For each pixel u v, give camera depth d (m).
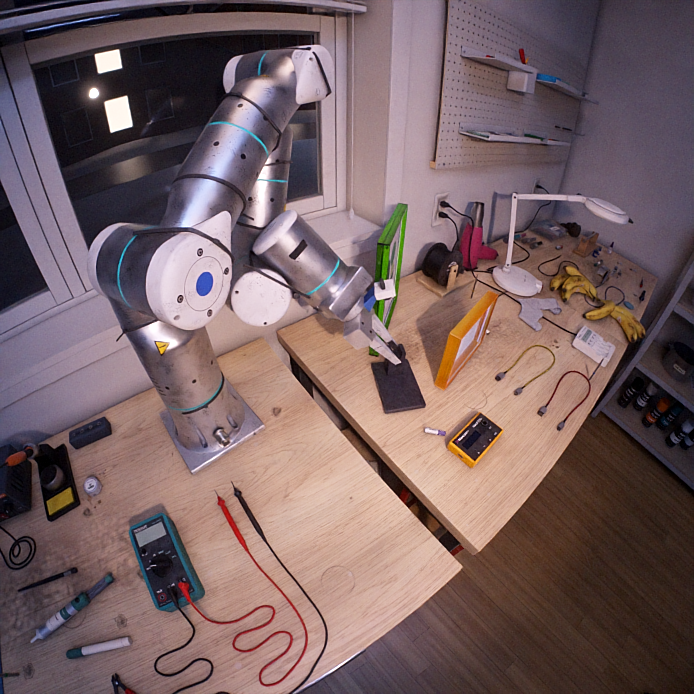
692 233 0.979
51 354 0.537
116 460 0.588
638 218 1.191
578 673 0.683
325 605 0.417
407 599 0.420
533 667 0.739
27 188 0.456
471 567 1.070
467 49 0.647
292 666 0.344
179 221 0.346
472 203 1.096
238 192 0.382
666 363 1.159
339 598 0.426
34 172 0.449
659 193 1.046
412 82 0.666
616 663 0.671
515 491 0.545
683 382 1.098
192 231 0.337
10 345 0.558
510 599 0.950
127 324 0.419
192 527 0.503
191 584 0.402
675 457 1.167
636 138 1.021
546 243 1.352
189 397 0.519
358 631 0.386
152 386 0.749
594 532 1.088
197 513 0.524
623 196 1.212
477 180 1.037
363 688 0.758
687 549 0.910
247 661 0.345
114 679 0.286
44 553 0.416
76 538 0.452
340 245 0.850
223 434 0.591
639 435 1.307
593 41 0.929
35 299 0.585
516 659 0.774
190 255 0.337
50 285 0.596
